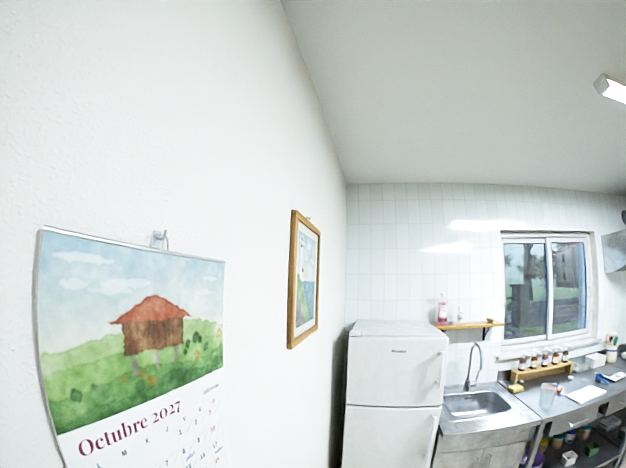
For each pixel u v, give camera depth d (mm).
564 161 1111
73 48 91
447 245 1719
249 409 387
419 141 1261
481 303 1587
